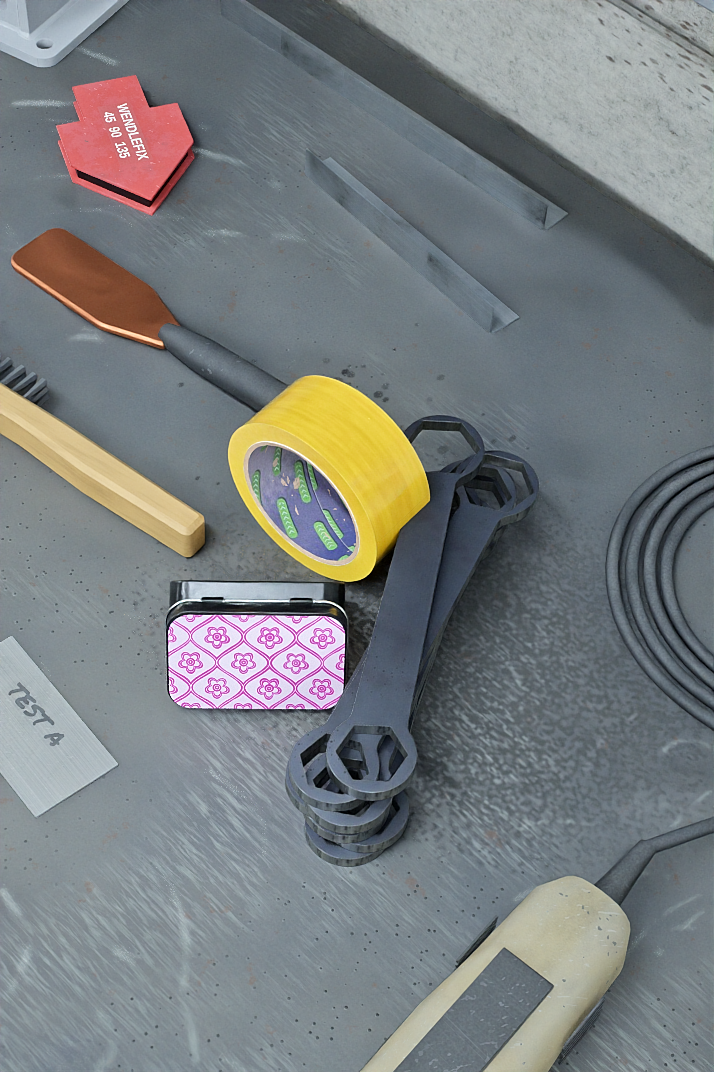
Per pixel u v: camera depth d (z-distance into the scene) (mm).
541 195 1242
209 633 966
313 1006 896
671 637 1024
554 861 947
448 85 1354
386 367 1145
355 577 1022
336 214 1224
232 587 972
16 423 1077
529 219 1226
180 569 1047
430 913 927
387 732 930
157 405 1119
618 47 1205
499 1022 823
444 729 991
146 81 1295
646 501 1090
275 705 985
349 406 986
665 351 1162
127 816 953
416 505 1002
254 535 1063
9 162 1241
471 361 1150
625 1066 884
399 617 965
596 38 1215
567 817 962
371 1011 895
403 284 1188
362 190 1237
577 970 852
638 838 957
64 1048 878
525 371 1147
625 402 1135
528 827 958
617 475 1101
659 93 1200
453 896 933
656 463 1107
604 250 1213
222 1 1332
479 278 1194
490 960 852
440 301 1180
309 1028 889
